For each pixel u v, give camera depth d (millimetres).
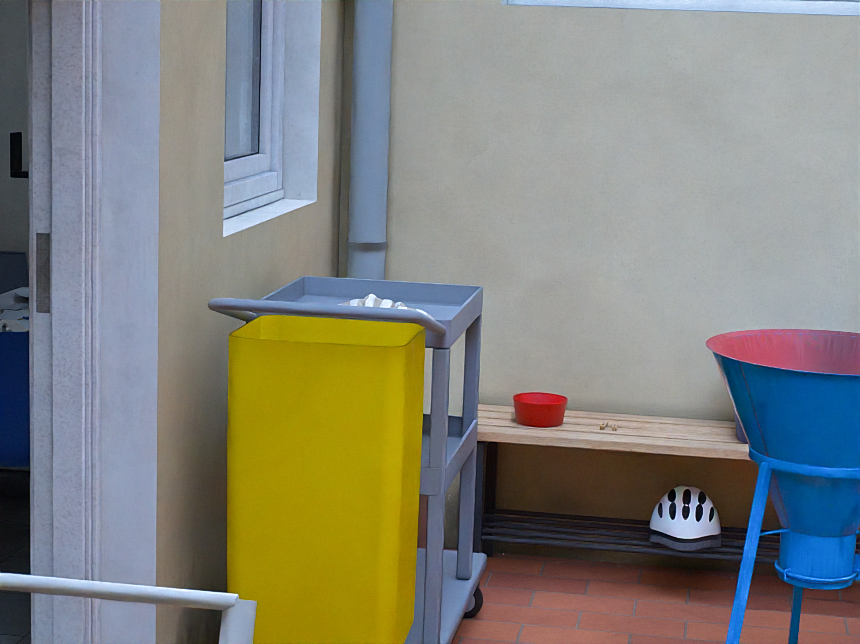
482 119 4889
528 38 4830
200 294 3682
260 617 3554
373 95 4793
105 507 3490
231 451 3512
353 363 3430
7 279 5334
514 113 4871
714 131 4784
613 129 4830
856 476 3605
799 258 4799
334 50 4803
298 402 3463
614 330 4920
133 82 3338
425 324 3453
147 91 3336
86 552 3479
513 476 5040
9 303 4789
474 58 4865
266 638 3560
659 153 4819
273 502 3507
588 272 4906
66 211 3358
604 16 4785
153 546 3485
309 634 3542
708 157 4798
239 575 3547
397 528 3496
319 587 3521
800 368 3961
